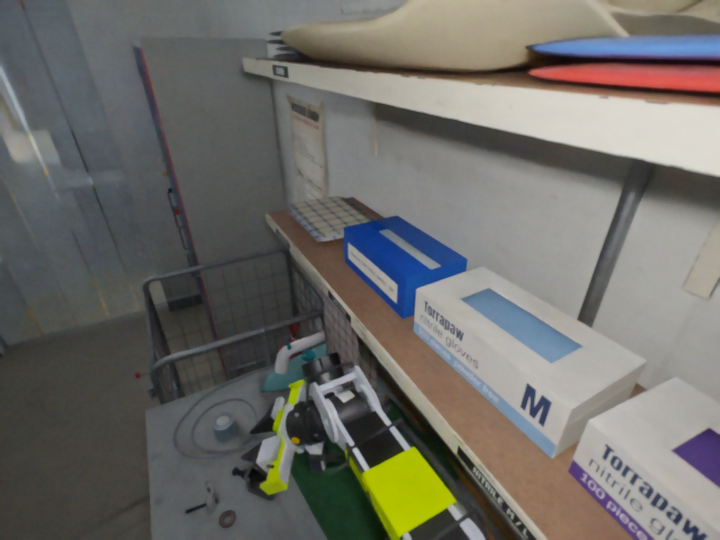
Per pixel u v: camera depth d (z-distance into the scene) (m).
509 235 0.616
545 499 0.362
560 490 0.369
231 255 1.711
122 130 2.342
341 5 0.889
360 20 0.360
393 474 0.424
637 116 0.190
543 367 0.403
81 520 1.701
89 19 2.067
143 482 1.839
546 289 0.578
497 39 0.293
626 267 0.467
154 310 1.549
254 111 1.493
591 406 0.384
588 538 0.334
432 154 0.736
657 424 0.344
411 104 0.342
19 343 2.699
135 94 2.295
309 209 0.932
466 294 0.520
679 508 0.291
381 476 0.423
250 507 0.857
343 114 1.020
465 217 0.697
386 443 0.465
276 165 1.626
